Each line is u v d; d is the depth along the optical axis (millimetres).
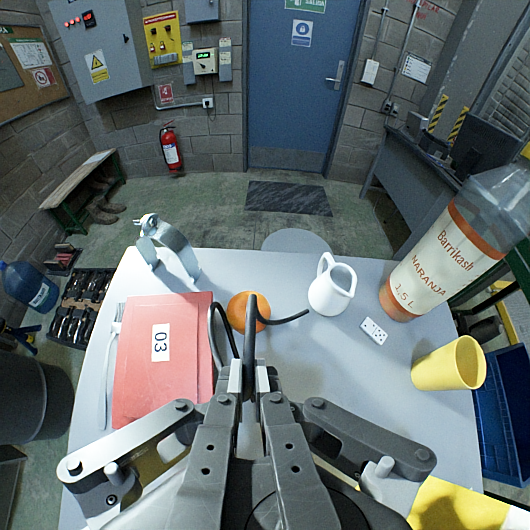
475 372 168
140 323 216
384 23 616
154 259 326
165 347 203
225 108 1339
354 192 1832
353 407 227
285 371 255
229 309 258
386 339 283
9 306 774
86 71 712
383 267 364
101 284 971
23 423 370
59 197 1016
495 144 433
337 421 64
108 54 665
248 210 1555
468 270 159
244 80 1130
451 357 173
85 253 1261
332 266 253
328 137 1617
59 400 600
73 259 1186
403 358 264
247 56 995
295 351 271
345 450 56
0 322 581
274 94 1300
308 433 71
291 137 1653
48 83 652
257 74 1148
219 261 351
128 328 212
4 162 591
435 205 827
